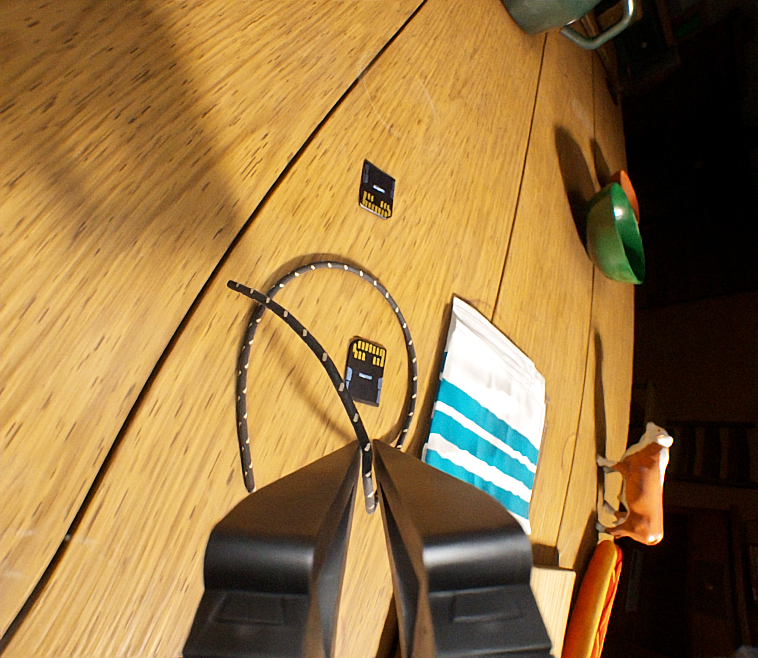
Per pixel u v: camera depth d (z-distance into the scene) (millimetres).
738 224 2328
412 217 256
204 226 166
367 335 218
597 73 775
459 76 330
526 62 460
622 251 406
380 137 247
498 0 442
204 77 171
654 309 2555
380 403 218
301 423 185
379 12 268
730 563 1325
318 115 215
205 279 165
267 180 189
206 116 170
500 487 269
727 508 1663
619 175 541
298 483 93
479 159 326
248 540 65
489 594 63
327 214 211
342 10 241
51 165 126
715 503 1710
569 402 380
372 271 227
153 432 142
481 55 371
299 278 195
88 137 135
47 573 114
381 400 219
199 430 154
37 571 109
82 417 126
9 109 119
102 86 140
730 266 2235
